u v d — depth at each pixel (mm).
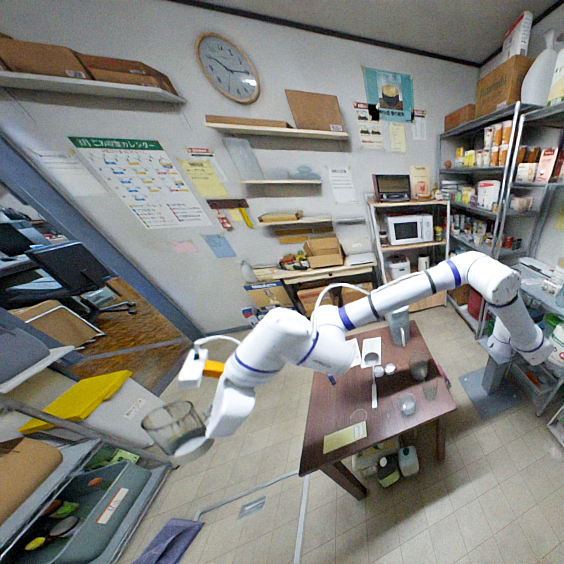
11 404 717
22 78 957
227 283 1920
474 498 1078
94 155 1265
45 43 1032
